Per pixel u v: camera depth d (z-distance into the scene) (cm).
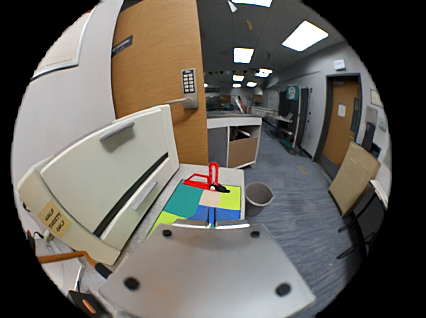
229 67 322.7
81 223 6.2
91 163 9.5
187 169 40.7
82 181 7.8
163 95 45.5
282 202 94.8
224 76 481.8
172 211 24.4
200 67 36.2
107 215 12.0
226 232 5.4
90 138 8.8
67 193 5.0
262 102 575.1
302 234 52.6
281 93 250.2
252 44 117.8
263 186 88.6
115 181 14.4
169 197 29.0
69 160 5.7
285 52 96.4
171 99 46.8
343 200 38.0
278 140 269.9
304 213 71.1
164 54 31.3
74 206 5.8
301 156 179.0
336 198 53.2
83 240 5.4
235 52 179.8
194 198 28.0
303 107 149.6
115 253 10.6
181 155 64.7
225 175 36.1
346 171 40.7
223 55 211.3
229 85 767.0
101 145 11.1
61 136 13.9
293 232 59.4
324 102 82.9
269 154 195.9
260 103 621.4
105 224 11.1
